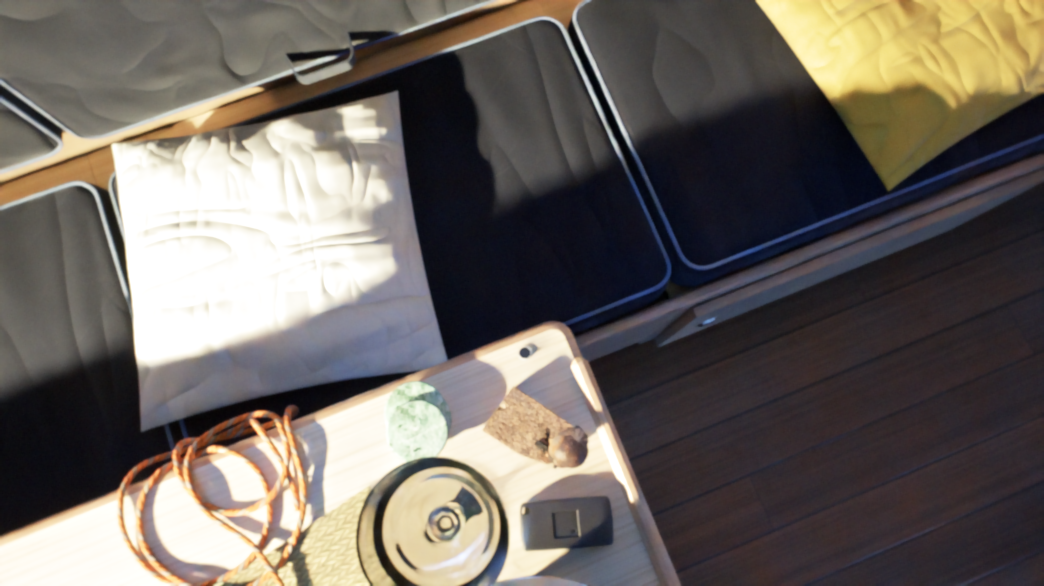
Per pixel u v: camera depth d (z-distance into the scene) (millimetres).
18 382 947
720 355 1410
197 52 888
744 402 1393
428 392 640
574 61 1058
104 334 965
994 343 1420
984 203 1146
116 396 949
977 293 1440
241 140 924
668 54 1051
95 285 978
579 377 652
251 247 882
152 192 904
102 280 980
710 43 1054
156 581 622
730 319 1425
